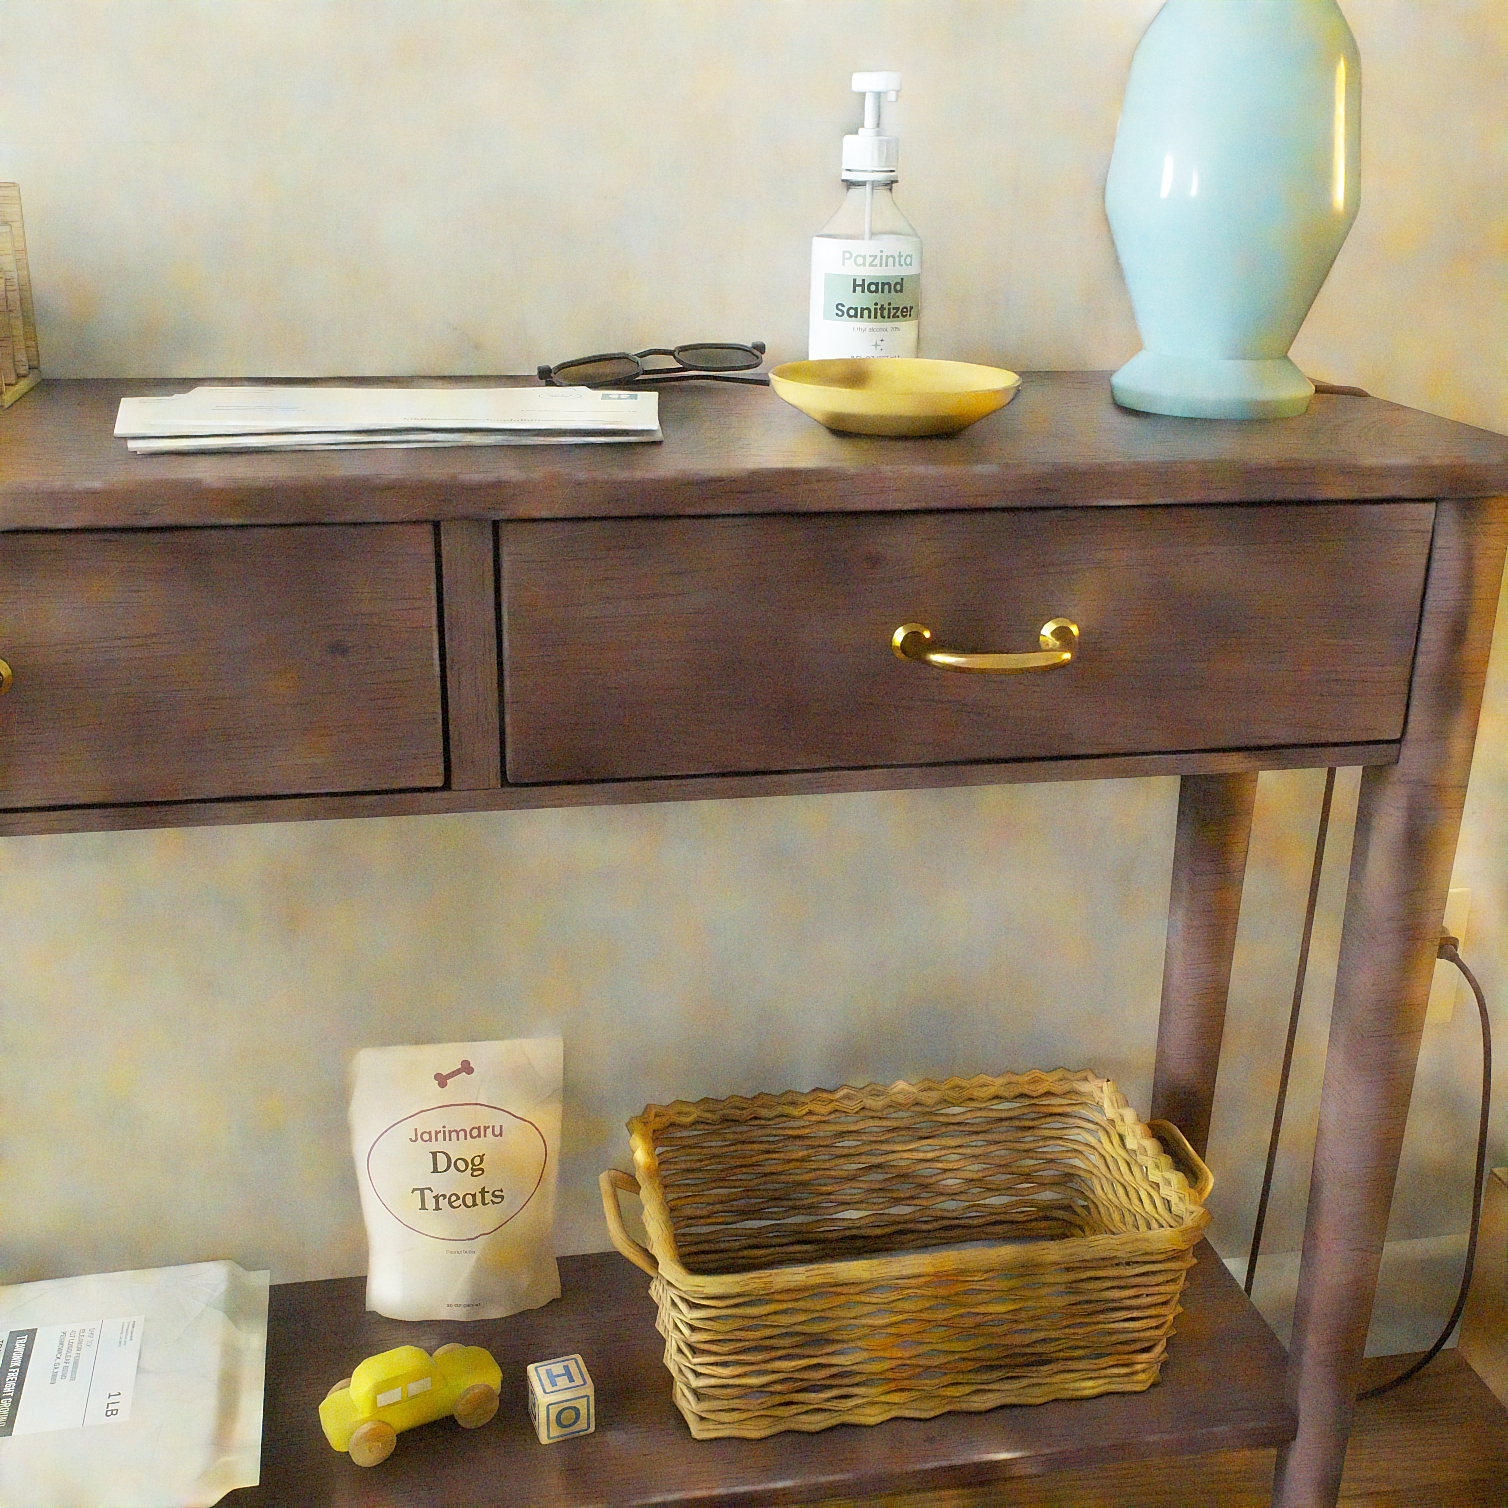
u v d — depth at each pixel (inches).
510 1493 40.85
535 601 32.56
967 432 35.94
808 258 43.25
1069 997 51.82
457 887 47.05
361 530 31.53
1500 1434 53.95
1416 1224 57.22
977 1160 49.51
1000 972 51.09
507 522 32.00
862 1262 41.06
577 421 33.22
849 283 39.99
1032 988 51.48
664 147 41.75
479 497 31.10
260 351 41.59
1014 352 45.01
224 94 39.61
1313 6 35.86
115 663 31.50
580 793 34.16
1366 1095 40.05
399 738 32.95
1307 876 51.96
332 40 39.66
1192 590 34.98
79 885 45.09
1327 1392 42.98
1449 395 47.67
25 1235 48.09
